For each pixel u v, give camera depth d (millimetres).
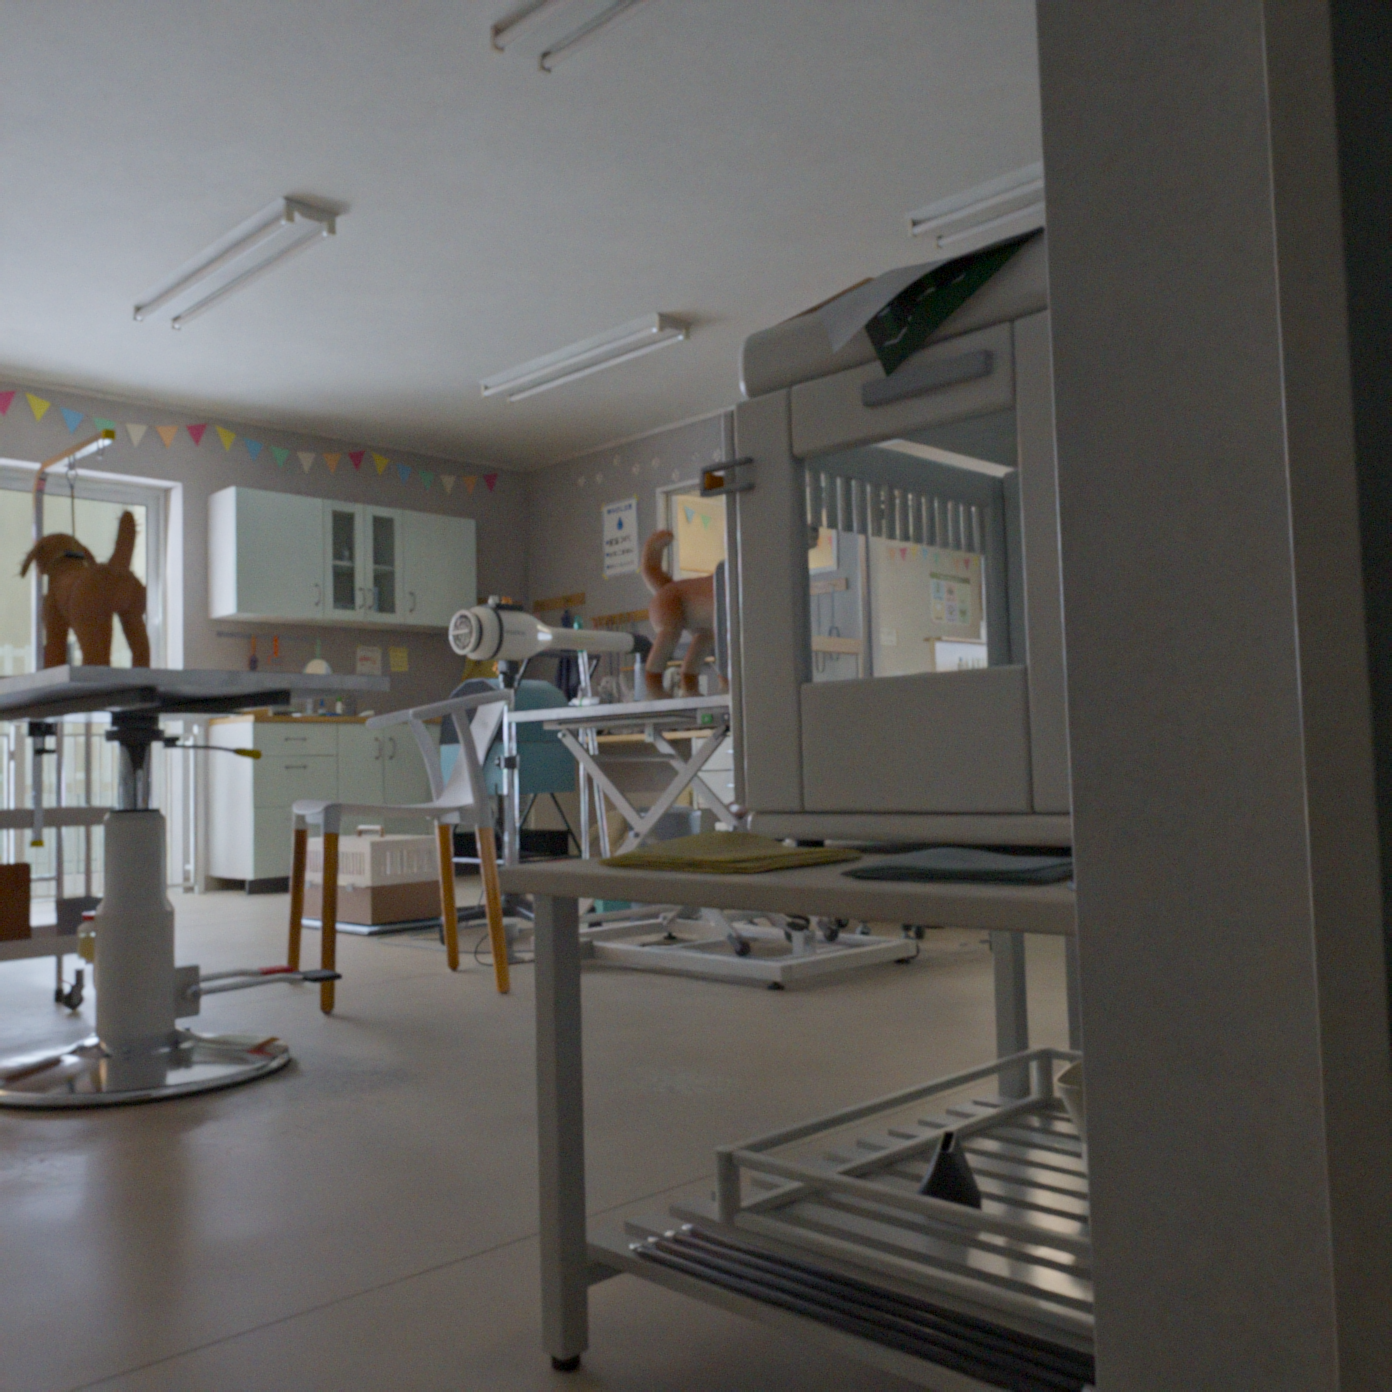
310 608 6645
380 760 6688
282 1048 2497
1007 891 863
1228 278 667
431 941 4278
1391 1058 545
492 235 4581
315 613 6663
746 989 3181
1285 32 585
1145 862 691
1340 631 563
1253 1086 649
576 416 6936
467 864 7080
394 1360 1207
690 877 1050
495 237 4599
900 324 1227
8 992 3452
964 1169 1262
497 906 3226
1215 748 666
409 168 4060
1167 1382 677
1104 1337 702
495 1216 1594
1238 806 657
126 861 2415
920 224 4477
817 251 4803
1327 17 573
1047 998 2950
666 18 3289
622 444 7426
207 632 6574
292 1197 1688
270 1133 1998
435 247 4672
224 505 6471
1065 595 728
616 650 4721
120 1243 1536
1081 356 725
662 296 5216
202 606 6564
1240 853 656
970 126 3891
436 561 7196
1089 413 720
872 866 972
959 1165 1254
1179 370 684
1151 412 695
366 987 3371
